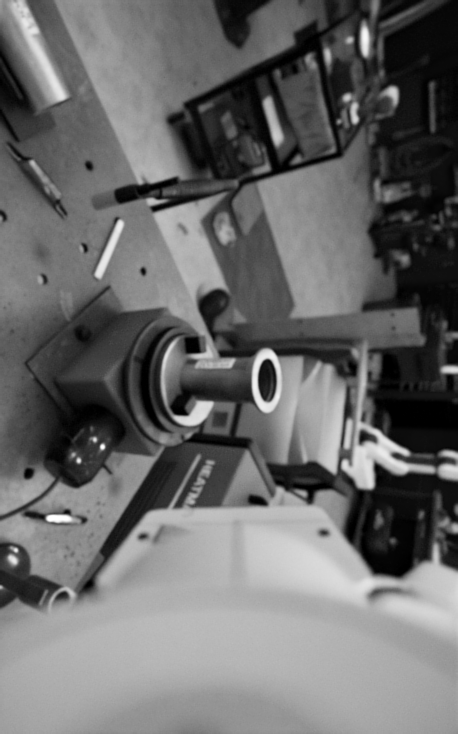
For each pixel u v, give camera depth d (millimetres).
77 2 1819
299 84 1778
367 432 4131
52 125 644
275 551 87
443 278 6993
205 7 2617
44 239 638
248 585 64
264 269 3195
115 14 1992
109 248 737
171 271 885
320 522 169
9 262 591
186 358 627
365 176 5826
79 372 613
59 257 659
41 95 555
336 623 52
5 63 545
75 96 691
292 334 2266
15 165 601
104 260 727
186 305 926
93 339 692
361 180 5641
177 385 608
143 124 2126
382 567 4590
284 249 3521
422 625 52
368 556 4737
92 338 698
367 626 52
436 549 4118
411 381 4628
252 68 2609
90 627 54
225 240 2665
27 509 604
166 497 1000
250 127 2591
